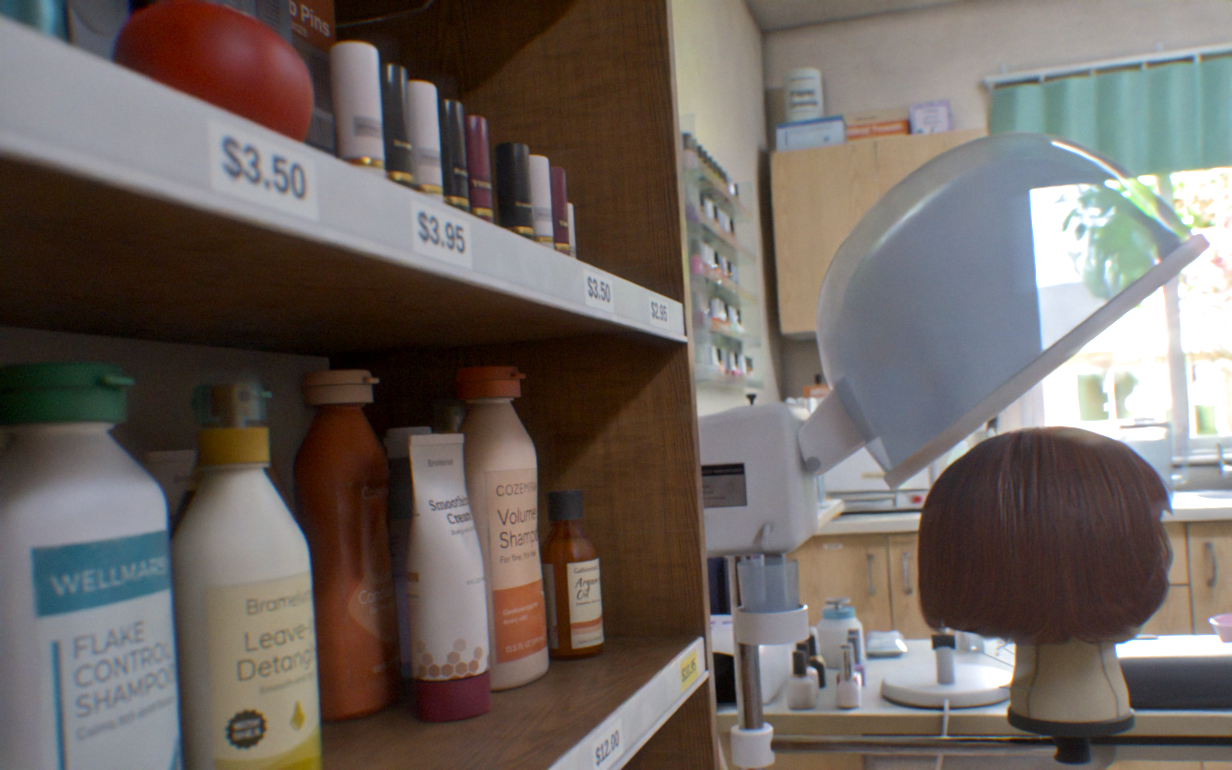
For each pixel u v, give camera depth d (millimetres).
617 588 819
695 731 805
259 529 416
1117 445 989
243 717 405
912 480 2889
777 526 1024
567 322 727
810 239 3031
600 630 753
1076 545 936
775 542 1025
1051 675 997
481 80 844
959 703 1398
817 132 3046
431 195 489
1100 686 988
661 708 681
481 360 845
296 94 363
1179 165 3037
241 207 299
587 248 823
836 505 2575
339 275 481
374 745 557
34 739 324
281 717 415
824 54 3309
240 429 420
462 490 635
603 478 821
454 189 516
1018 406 3177
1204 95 3032
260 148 313
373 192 374
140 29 340
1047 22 3151
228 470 421
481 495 660
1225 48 2998
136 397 667
